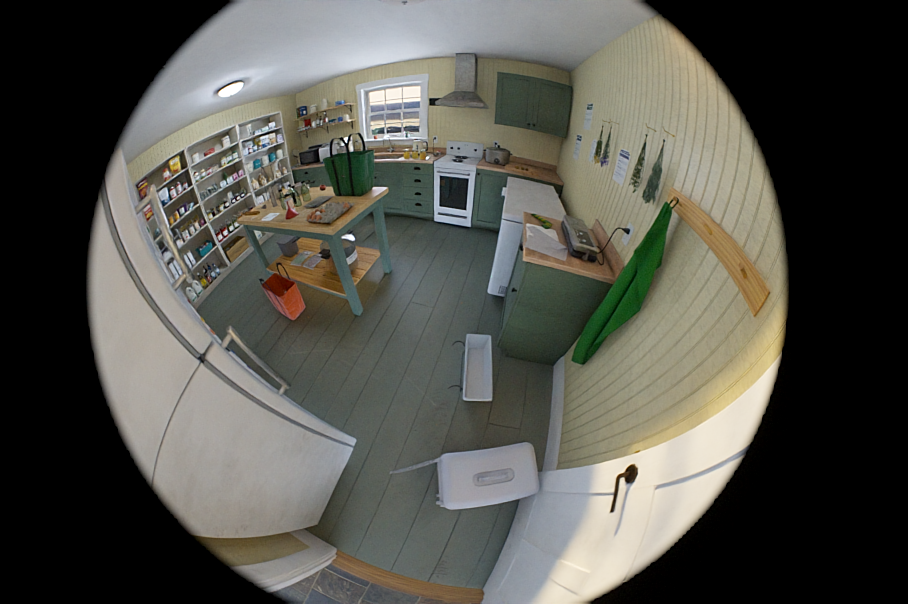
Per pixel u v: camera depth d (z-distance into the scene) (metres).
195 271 1.901
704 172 0.244
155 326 0.149
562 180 2.228
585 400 0.901
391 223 3.125
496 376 1.493
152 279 0.142
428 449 1.119
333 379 1.440
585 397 0.913
